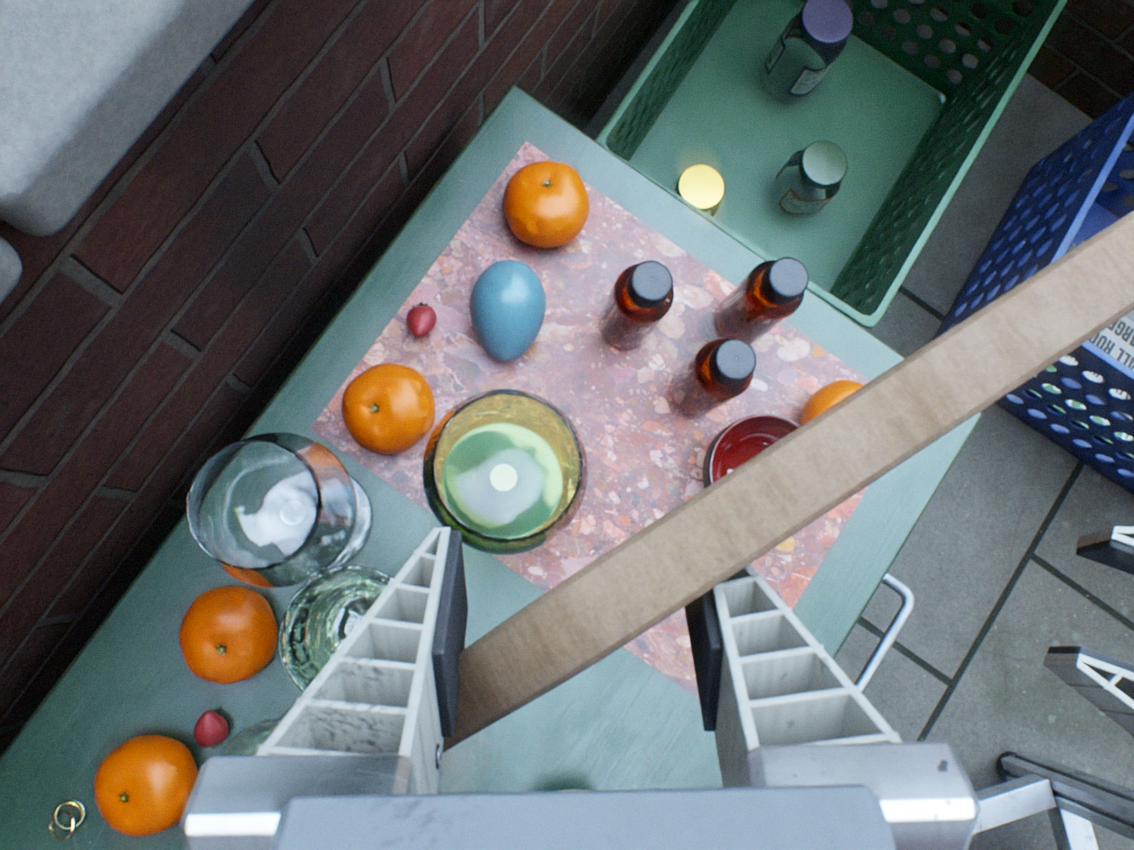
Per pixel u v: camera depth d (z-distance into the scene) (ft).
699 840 0.330
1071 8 4.458
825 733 0.475
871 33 4.778
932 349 0.517
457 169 2.603
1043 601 4.587
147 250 1.664
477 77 2.722
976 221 4.819
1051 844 4.433
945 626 4.522
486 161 2.614
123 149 1.265
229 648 2.237
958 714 4.472
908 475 2.613
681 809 0.340
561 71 3.585
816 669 0.490
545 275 2.584
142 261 1.673
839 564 2.561
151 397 2.073
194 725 2.346
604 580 0.504
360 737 0.468
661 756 2.447
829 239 4.713
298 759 0.416
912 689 4.466
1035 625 4.567
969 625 4.535
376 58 2.022
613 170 2.647
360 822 0.338
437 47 2.298
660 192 2.652
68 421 1.795
